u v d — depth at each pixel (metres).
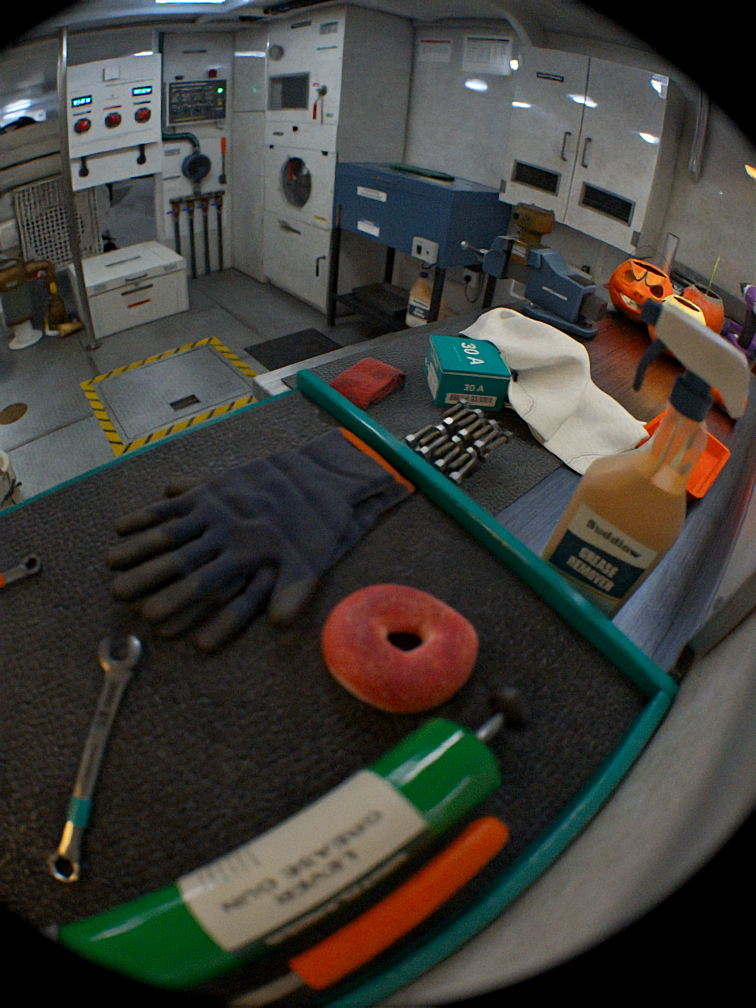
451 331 0.809
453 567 0.347
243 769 0.234
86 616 0.296
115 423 2.006
